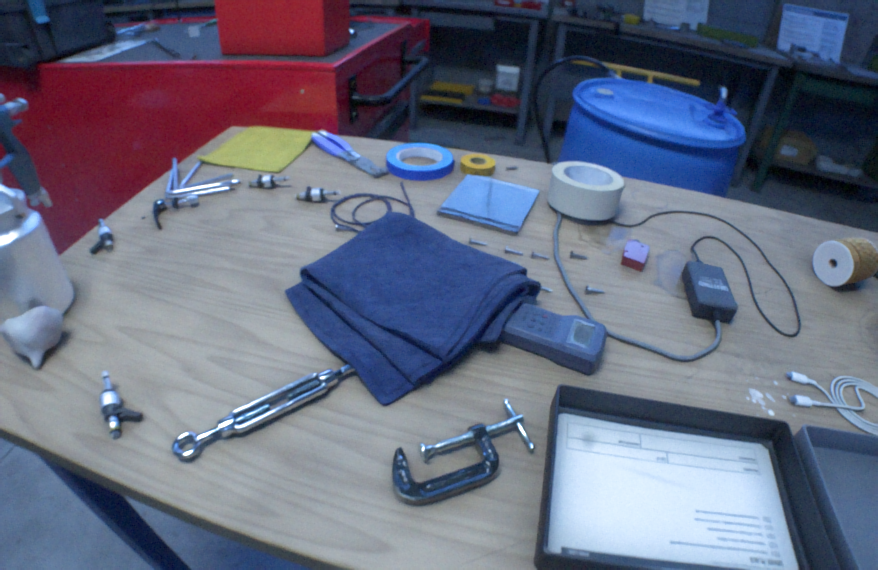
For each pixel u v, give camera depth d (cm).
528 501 38.2
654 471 39.6
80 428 40.4
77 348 48.3
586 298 58.9
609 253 66.9
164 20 200.1
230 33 101.2
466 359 50.5
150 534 77.4
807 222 79.0
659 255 67.1
